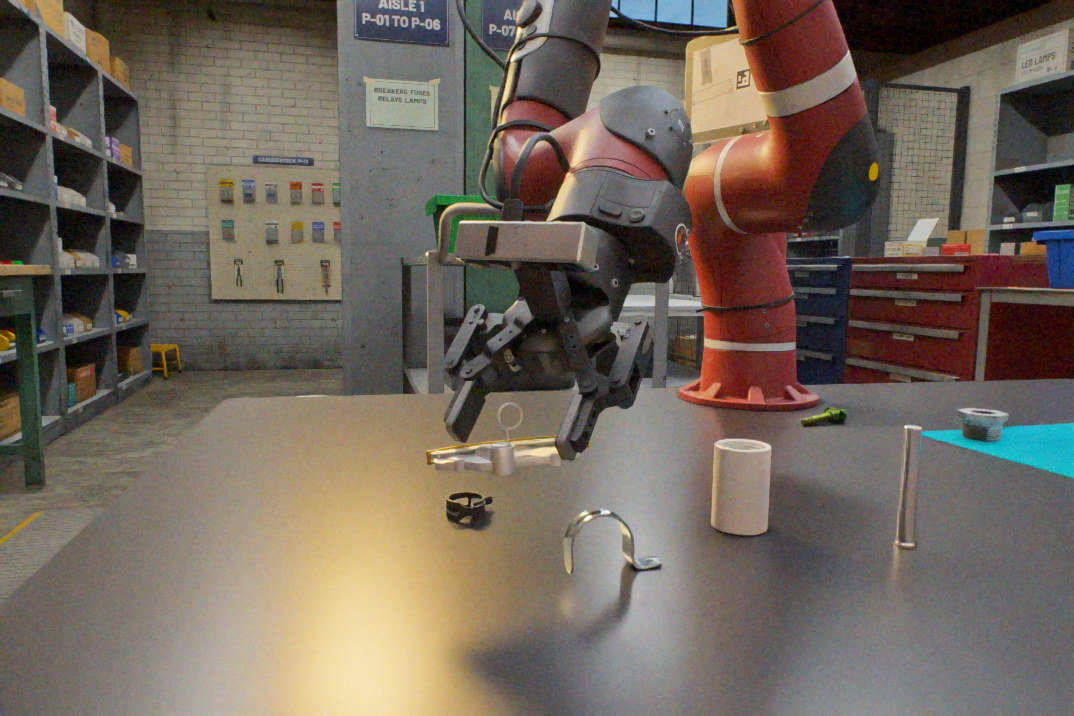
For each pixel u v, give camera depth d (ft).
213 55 20.724
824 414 3.268
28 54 12.609
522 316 1.724
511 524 1.931
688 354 23.636
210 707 1.116
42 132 12.673
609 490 2.240
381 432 2.991
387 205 9.243
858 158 2.921
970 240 18.462
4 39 12.505
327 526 1.900
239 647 1.292
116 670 1.214
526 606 1.462
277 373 21.250
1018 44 17.869
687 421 3.282
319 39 21.311
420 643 1.313
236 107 21.008
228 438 2.856
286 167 21.491
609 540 1.825
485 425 3.148
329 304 22.197
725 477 1.870
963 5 26.010
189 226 21.073
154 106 20.528
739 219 3.358
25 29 12.559
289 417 3.267
